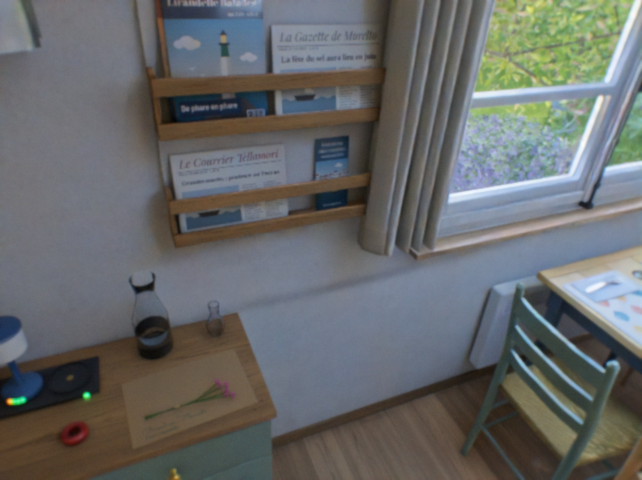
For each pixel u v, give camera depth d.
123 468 1.032
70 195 1.071
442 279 1.779
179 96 0.998
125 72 0.981
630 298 1.668
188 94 0.970
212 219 1.188
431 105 1.134
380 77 1.124
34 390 1.126
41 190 1.040
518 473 1.659
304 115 1.098
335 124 1.144
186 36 0.957
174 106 1.012
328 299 1.590
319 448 1.927
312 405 1.882
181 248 1.259
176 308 1.359
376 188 1.261
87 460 1.013
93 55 0.943
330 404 1.929
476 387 2.235
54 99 0.957
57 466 0.999
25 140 0.976
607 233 2.065
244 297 1.438
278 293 1.485
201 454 1.114
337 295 1.597
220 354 1.283
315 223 1.284
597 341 2.543
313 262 1.473
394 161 1.190
